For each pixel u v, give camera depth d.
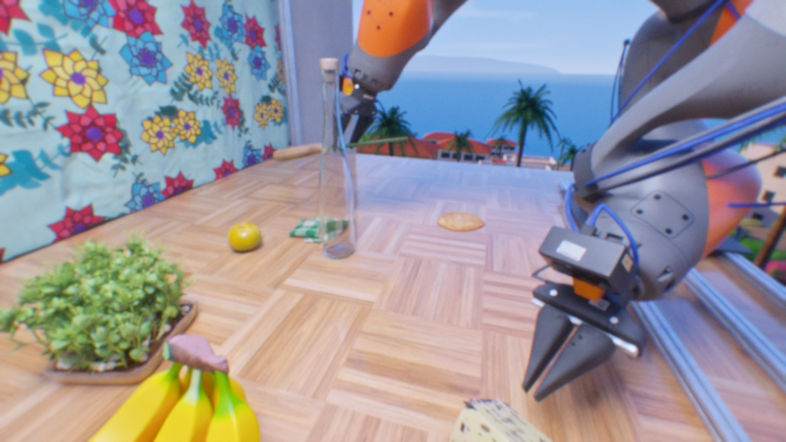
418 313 0.492
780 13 0.243
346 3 1.913
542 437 0.319
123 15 0.750
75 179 0.706
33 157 0.626
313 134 1.741
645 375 0.397
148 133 0.840
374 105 0.707
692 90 0.297
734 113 0.283
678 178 0.337
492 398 0.366
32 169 0.626
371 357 0.415
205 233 0.717
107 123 0.734
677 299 0.533
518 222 0.797
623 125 0.358
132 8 0.764
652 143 0.371
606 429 0.336
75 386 0.371
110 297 0.356
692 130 0.642
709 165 0.338
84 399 0.357
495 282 0.568
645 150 0.365
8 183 0.597
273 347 0.428
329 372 0.394
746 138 0.265
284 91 1.379
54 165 0.664
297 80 1.535
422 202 0.908
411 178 1.108
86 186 0.728
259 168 1.188
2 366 0.394
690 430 0.337
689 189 0.332
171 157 0.910
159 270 0.424
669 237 0.323
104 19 0.712
